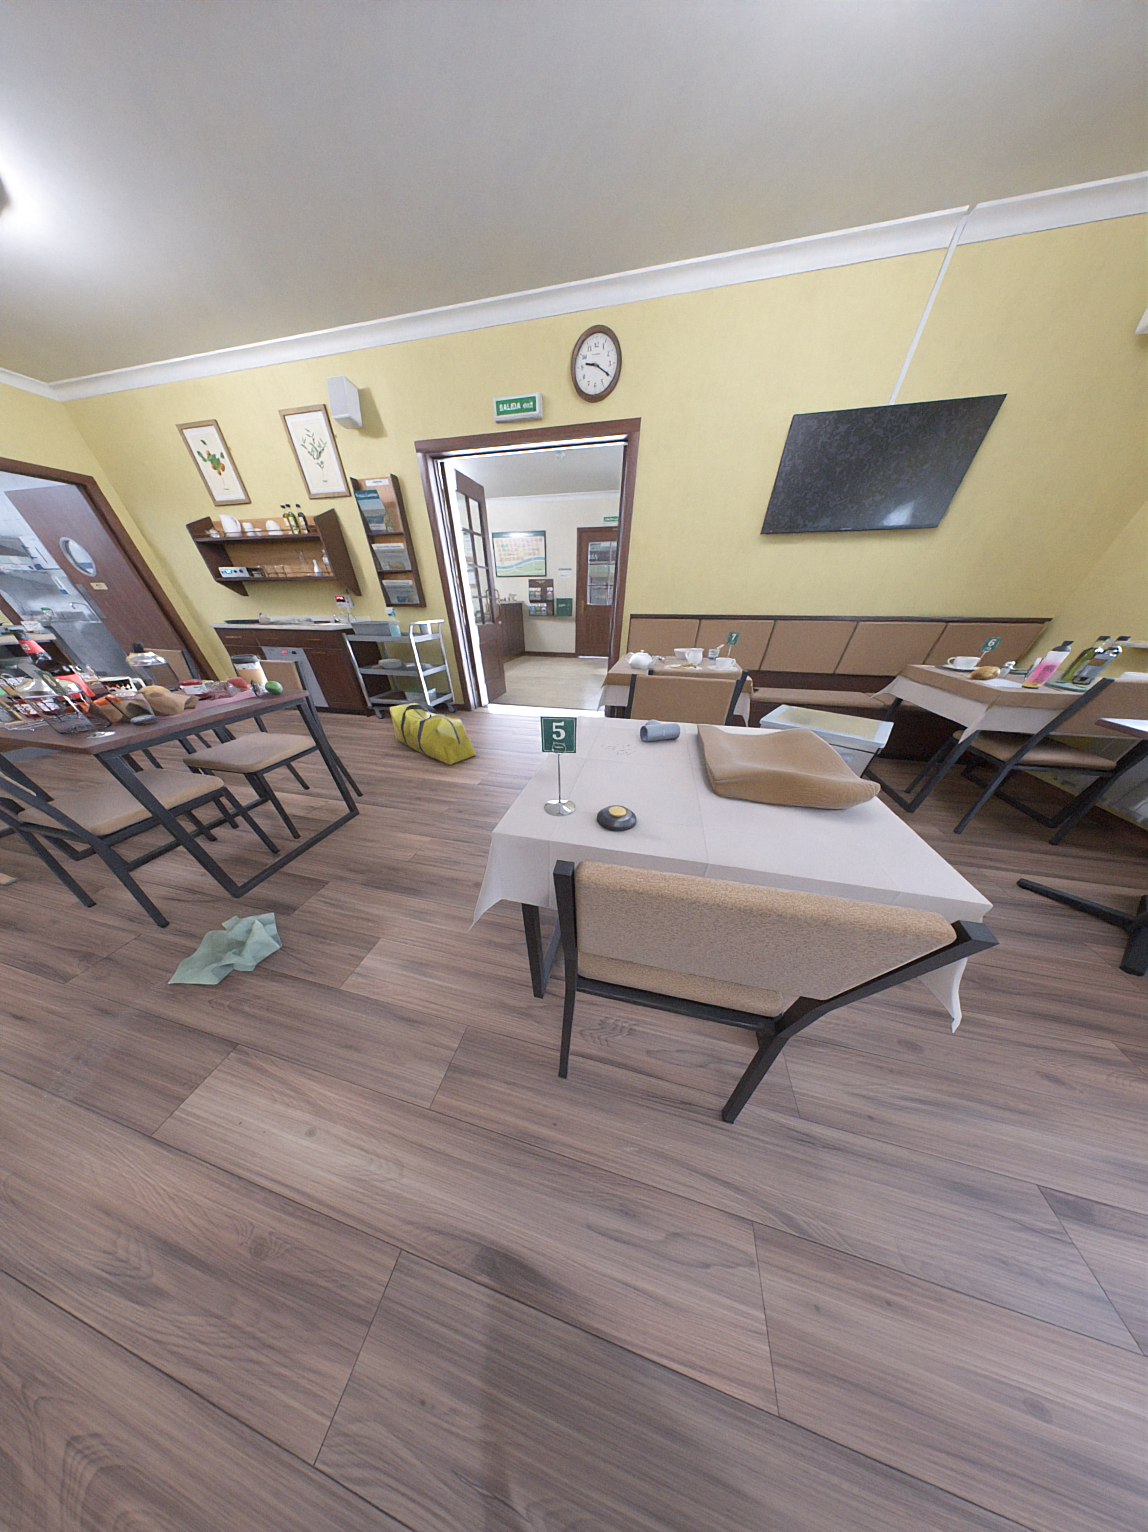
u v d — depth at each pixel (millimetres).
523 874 615
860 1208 660
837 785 605
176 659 1887
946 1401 502
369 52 1031
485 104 1140
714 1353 533
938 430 1782
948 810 1899
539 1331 549
